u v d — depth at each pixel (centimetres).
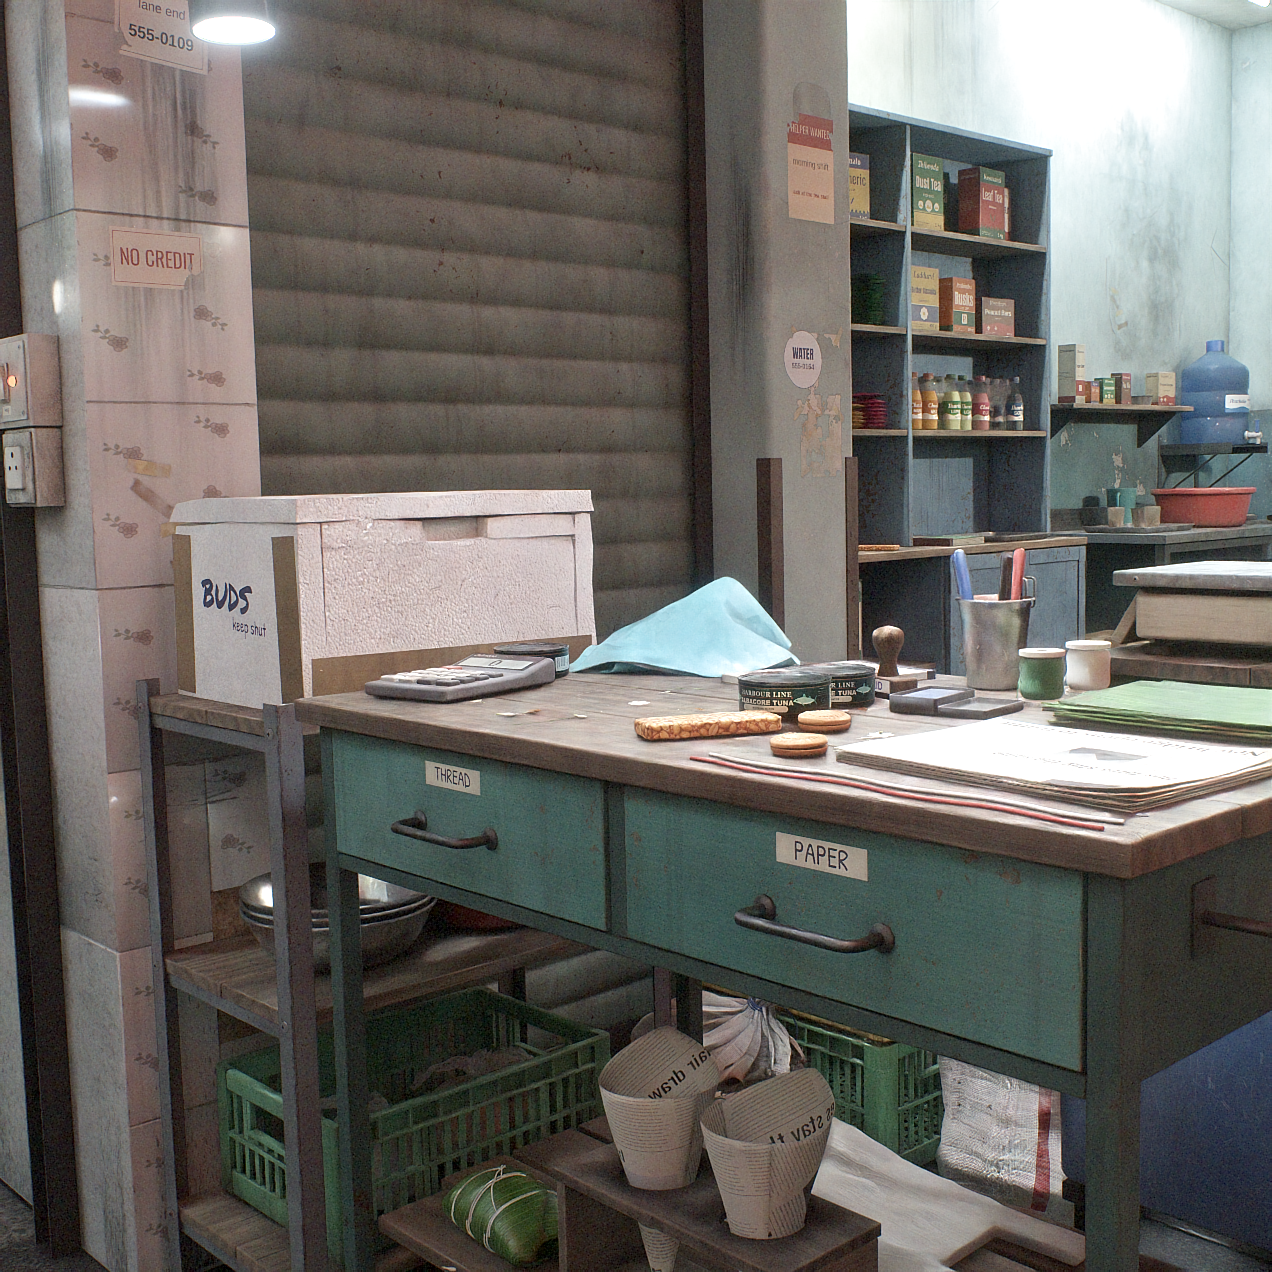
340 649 169.2
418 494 178.4
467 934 195.2
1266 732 118.7
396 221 230.8
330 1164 174.0
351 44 223.8
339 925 160.2
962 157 501.3
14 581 196.8
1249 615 217.6
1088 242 565.2
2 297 193.7
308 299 221.8
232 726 170.5
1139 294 591.4
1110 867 90.9
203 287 193.0
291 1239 169.7
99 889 192.9
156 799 189.2
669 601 273.7
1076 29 552.2
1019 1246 154.9
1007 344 503.4
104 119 183.2
